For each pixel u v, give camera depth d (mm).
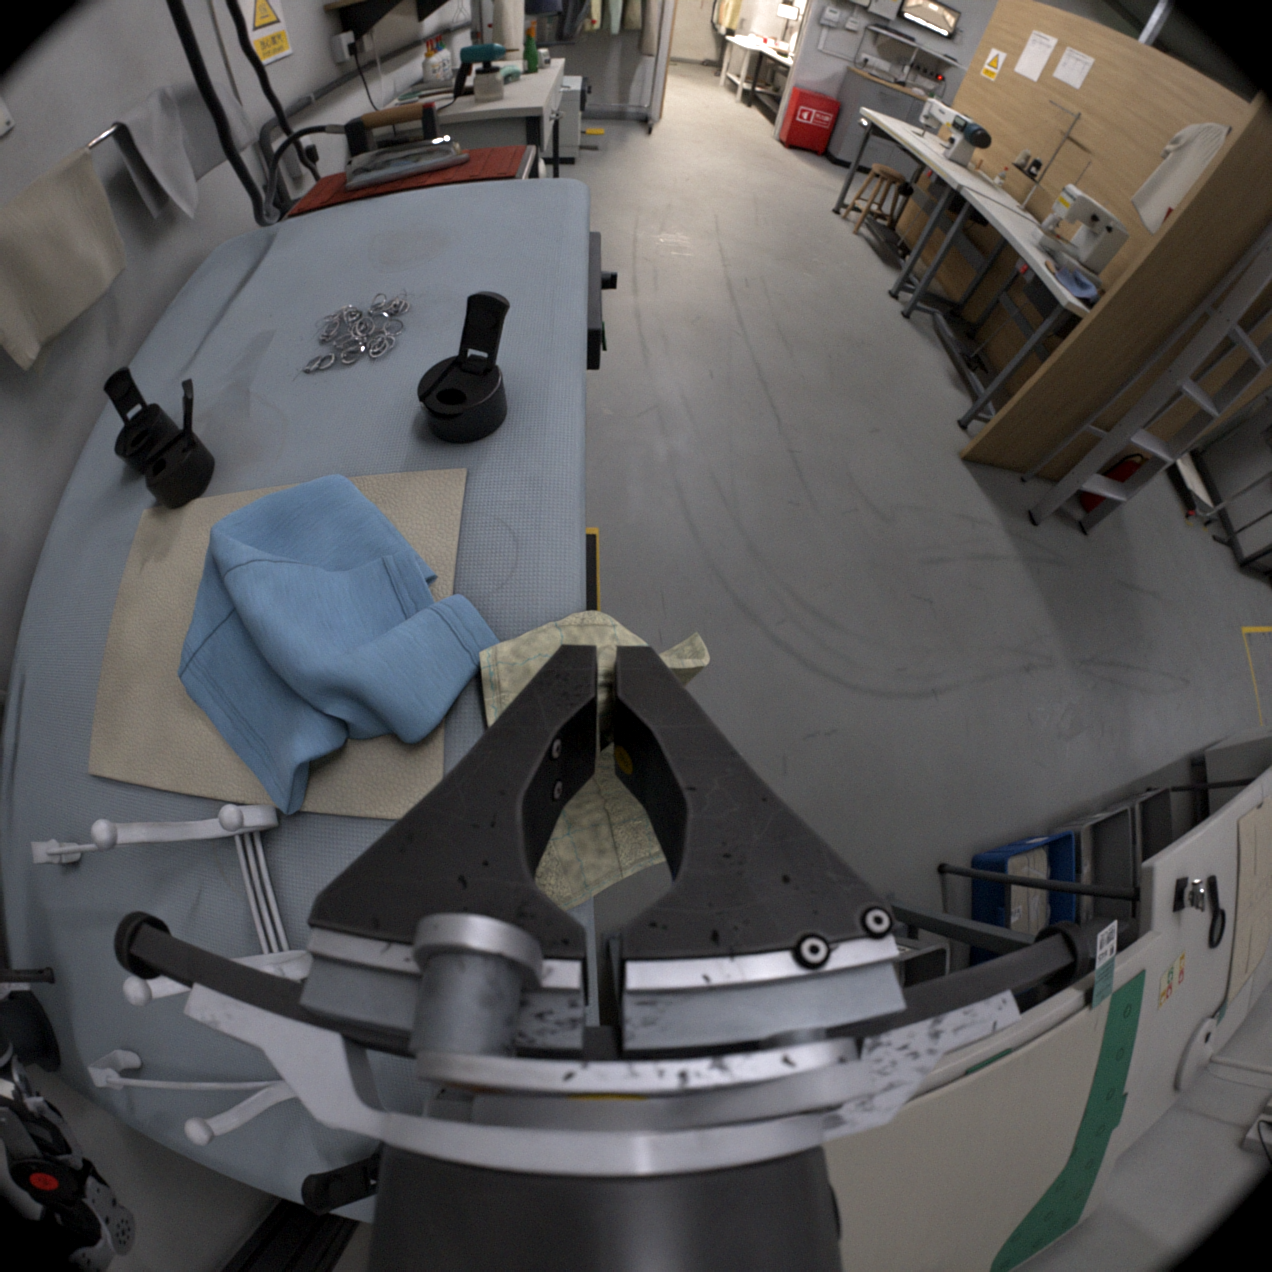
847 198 2369
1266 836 450
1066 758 1252
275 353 390
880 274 2002
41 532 321
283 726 263
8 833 209
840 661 1293
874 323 1819
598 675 126
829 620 1328
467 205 495
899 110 1991
